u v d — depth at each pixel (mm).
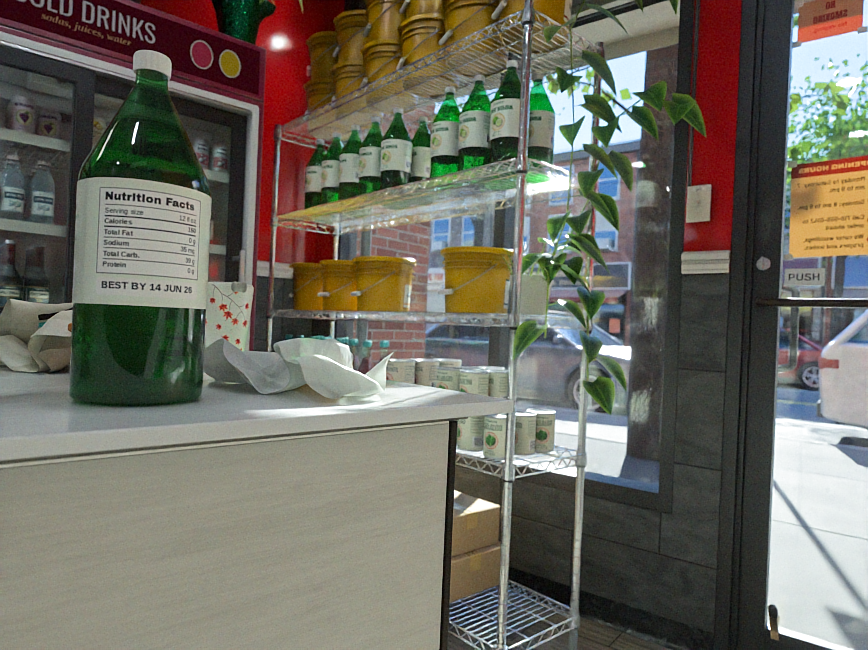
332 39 2581
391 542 610
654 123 1593
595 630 2009
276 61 2876
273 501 523
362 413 534
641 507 1996
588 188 1520
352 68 2394
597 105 1590
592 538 2095
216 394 605
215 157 2237
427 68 1954
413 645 633
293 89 2939
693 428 1899
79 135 1841
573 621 1763
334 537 565
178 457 469
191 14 2612
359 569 585
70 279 1837
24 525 404
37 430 389
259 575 517
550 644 1907
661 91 1466
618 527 2039
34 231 1848
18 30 1732
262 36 2827
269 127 2863
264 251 2865
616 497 2049
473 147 1883
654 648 1911
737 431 1822
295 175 2959
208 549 487
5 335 787
